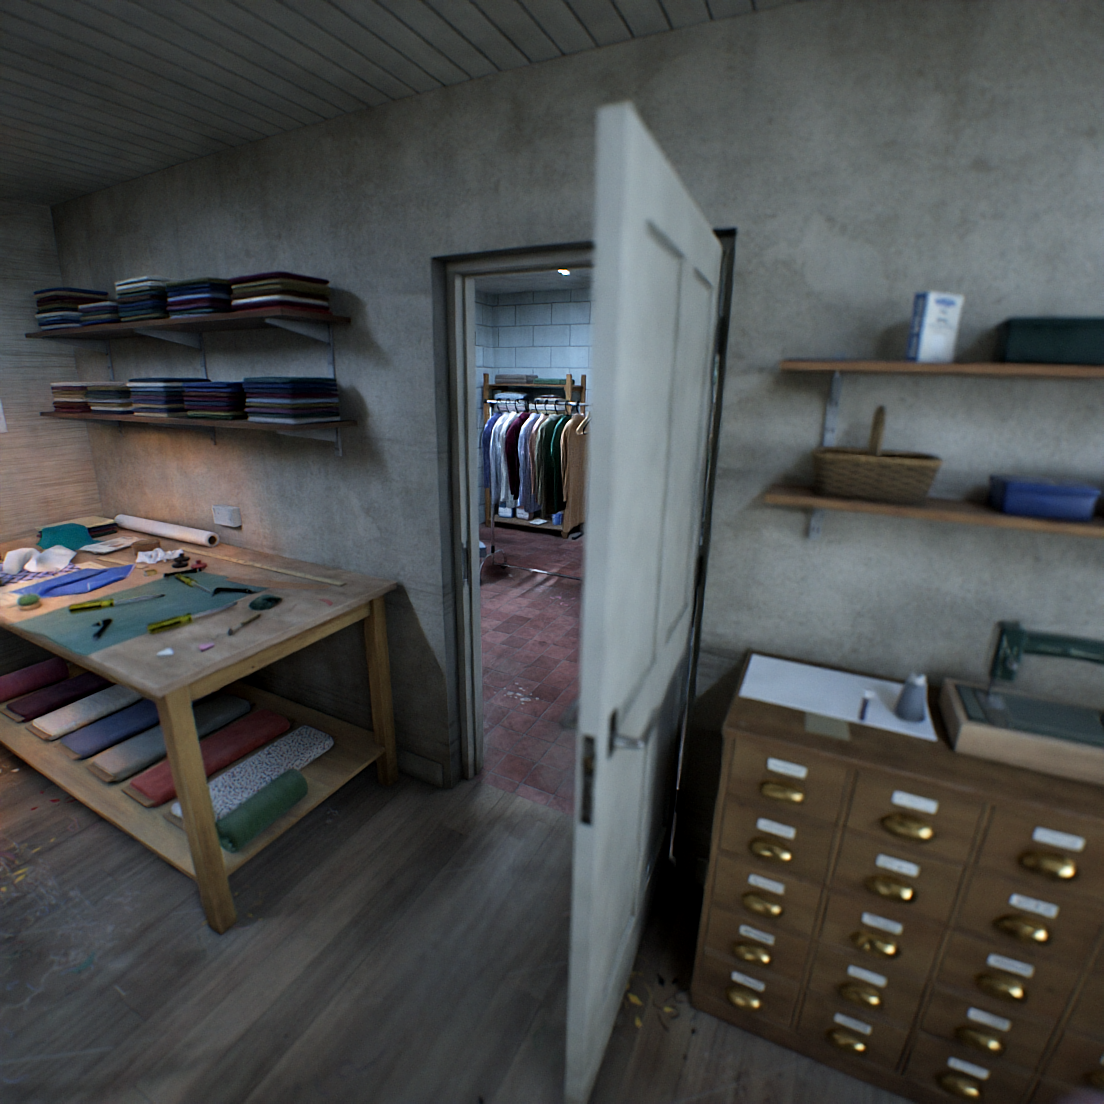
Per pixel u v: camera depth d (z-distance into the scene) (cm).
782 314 137.3
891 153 119.7
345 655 241.9
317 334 197.4
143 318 210.9
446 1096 128.1
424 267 179.2
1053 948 102.6
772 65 125.3
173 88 158.8
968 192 115.3
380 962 160.1
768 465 147.3
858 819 114.3
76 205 255.8
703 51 130.7
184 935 165.2
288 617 179.9
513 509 656.8
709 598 163.1
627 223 74.2
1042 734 107.5
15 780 226.9
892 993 119.8
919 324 112.0
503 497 438.8
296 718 244.9
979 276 118.1
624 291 76.4
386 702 223.7
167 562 231.1
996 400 122.0
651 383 100.3
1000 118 109.8
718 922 136.1
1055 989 104.0
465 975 157.2
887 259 124.9
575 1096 121.2
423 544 206.9
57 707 243.9
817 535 144.8
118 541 253.5
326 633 193.1
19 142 190.6
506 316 625.4
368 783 234.6
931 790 106.5
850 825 115.4
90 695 248.7
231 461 245.9
